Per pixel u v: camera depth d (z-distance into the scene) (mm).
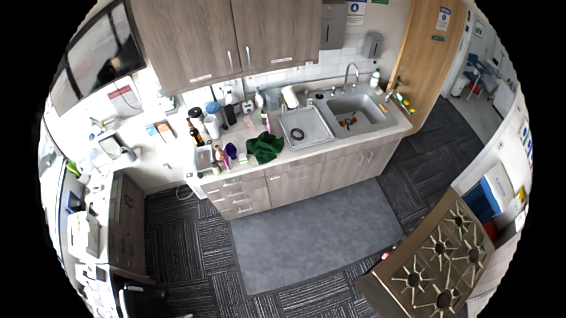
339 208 2148
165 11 714
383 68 1808
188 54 940
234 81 1496
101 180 1526
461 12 1136
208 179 1330
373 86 1814
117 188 1744
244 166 1378
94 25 642
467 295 822
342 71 1728
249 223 2083
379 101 1718
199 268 1819
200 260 1864
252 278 1776
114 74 990
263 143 1410
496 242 1191
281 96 1752
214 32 896
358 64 1705
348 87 1830
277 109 1673
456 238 1072
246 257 1889
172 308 1563
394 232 1966
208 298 1656
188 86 1090
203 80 1093
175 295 1645
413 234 1135
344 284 1720
